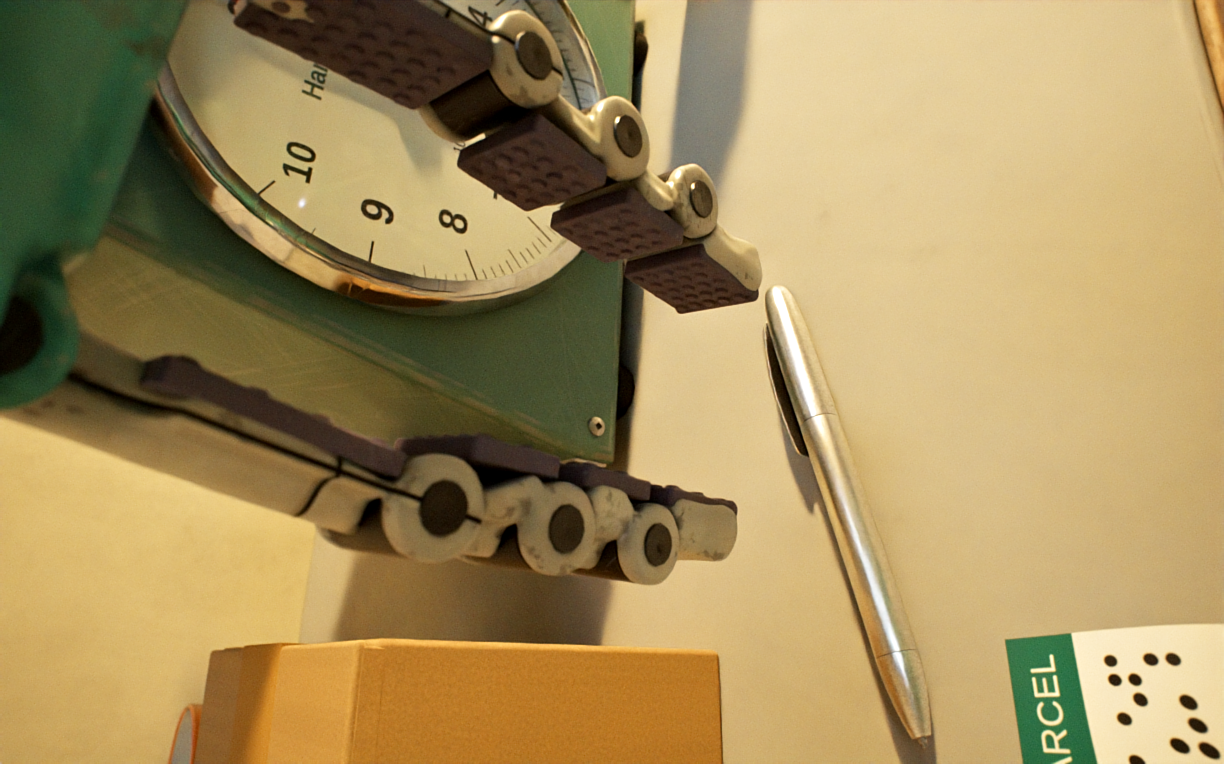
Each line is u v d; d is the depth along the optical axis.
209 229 0.220
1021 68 0.200
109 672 0.523
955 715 0.175
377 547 0.103
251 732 0.227
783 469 0.236
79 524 0.536
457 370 0.259
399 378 0.251
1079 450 0.167
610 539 0.132
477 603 0.378
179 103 0.206
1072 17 0.191
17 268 0.061
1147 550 0.151
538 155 0.127
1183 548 0.146
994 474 0.182
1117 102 0.176
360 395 0.274
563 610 0.316
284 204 0.234
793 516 0.229
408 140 0.267
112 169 0.067
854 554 0.196
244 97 0.234
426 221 0.264
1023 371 0.182
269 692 0.220
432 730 0.177
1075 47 0.188
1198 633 0.140
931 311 0.207
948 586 0.185
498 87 0.119
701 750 0.224
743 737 0.225
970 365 0.194
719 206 0.294
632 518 0.132
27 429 0.531
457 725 0.181
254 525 0.612
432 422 0.284
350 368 0.252
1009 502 0.177
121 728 0.519
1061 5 0.194
